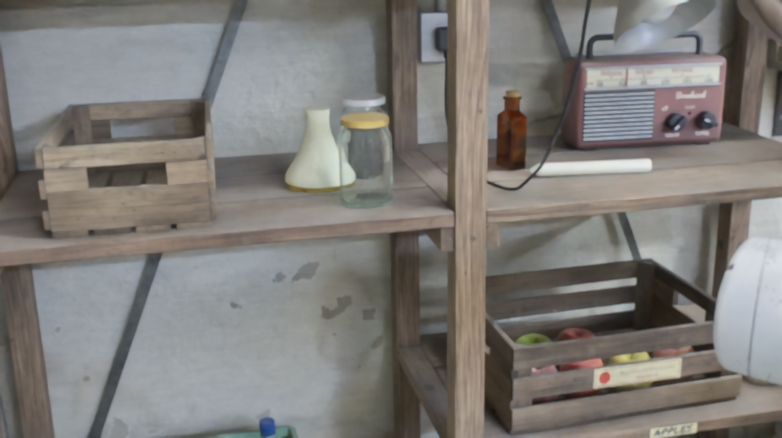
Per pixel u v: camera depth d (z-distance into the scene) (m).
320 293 1.770
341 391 1.840
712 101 1.622
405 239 1.703
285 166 1.559
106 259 1.662
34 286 1.648
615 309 1.924
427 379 1.637
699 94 1.615
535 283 1.716
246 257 1.717
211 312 1.733
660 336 1.462
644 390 1.486
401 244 1.704
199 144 1.215
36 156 1.182
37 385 1.629
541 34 1.723
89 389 1.724
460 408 1.383
